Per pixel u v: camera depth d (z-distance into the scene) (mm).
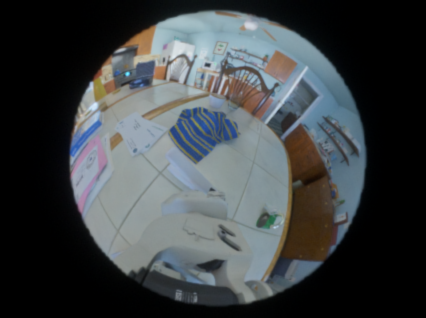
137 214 105
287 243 566
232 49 1081
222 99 355
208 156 237
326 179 575
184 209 63
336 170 559
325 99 709
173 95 381
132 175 140
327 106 771
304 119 1554
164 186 160
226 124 292
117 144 151
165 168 183
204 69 1670
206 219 53
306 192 872
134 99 281
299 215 744
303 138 1358
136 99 284
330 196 395
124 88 342
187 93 435
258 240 145
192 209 64
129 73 646
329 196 415
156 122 242
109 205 74
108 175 101
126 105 240
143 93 334
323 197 509
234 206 185
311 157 953
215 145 248
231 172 232
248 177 243
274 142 421
